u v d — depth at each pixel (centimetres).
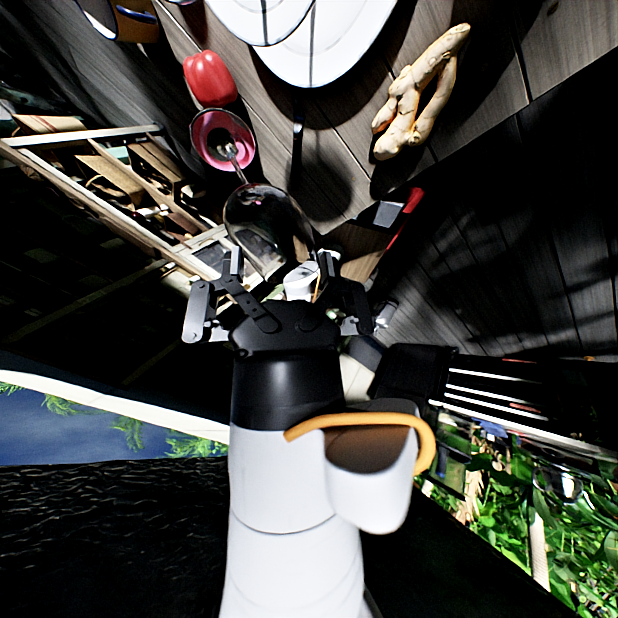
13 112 185.9
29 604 59.4
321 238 72.8
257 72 33.2
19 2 100.2
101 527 85.3
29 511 84.1
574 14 19.2
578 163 68.2
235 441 9.6
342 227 64.3
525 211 85.6
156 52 37.0
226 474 139.9
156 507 101.8
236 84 35.9
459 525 159.1
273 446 8.7
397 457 6.3
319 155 40.2
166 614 65.2
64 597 62.8
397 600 92.5
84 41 103.7
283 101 35.1
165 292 148.2
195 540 91.0
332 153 38.9
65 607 60.8
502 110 25.8
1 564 66.2
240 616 7.3
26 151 91.5
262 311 13.0
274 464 8.4
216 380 155.9
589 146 64.2
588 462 109.9
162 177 149.1
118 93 121.3
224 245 139.6
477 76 24.4
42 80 138.1
